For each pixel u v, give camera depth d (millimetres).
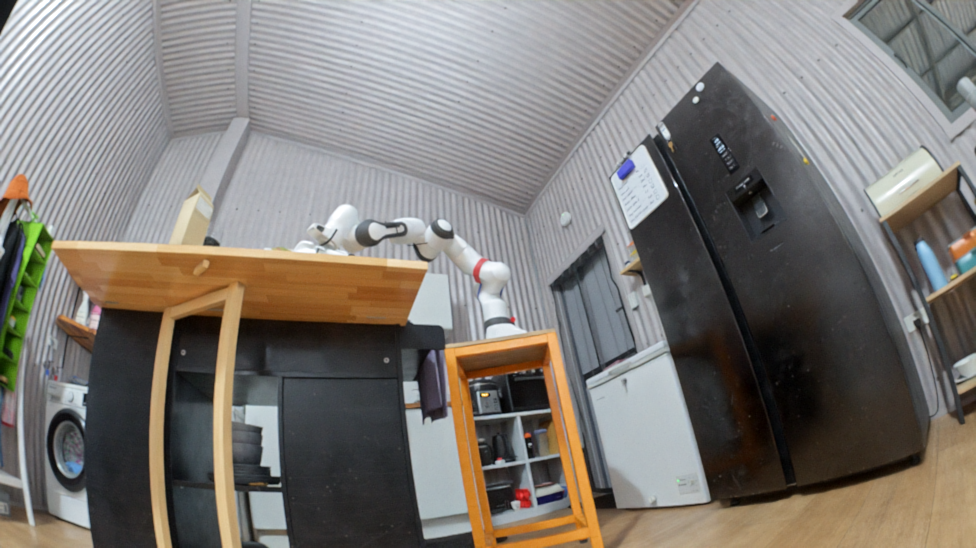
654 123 2578
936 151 967
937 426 869
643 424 1849
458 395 1259
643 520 1537
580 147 3428
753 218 1321
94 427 403
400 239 1378
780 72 1651
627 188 1849
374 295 917
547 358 1590
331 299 881
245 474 732
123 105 1229
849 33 1232
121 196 1567
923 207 1001
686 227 1529
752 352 1275
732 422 1275
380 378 1001
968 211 853
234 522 476
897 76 1054
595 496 2838
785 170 1122
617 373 2042
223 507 471
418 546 827
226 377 594
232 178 2587
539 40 2525
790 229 1116
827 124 1453
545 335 1392
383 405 971
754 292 1240
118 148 1352
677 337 1548
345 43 2336
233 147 2497
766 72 1732
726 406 1307
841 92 1362
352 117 3017
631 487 1875
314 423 842
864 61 1202
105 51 715
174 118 2100
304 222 2871
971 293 874
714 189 1400
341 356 965
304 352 908
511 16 2337
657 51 2524
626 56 2645
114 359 522
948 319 973
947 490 441
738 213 1315
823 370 989
